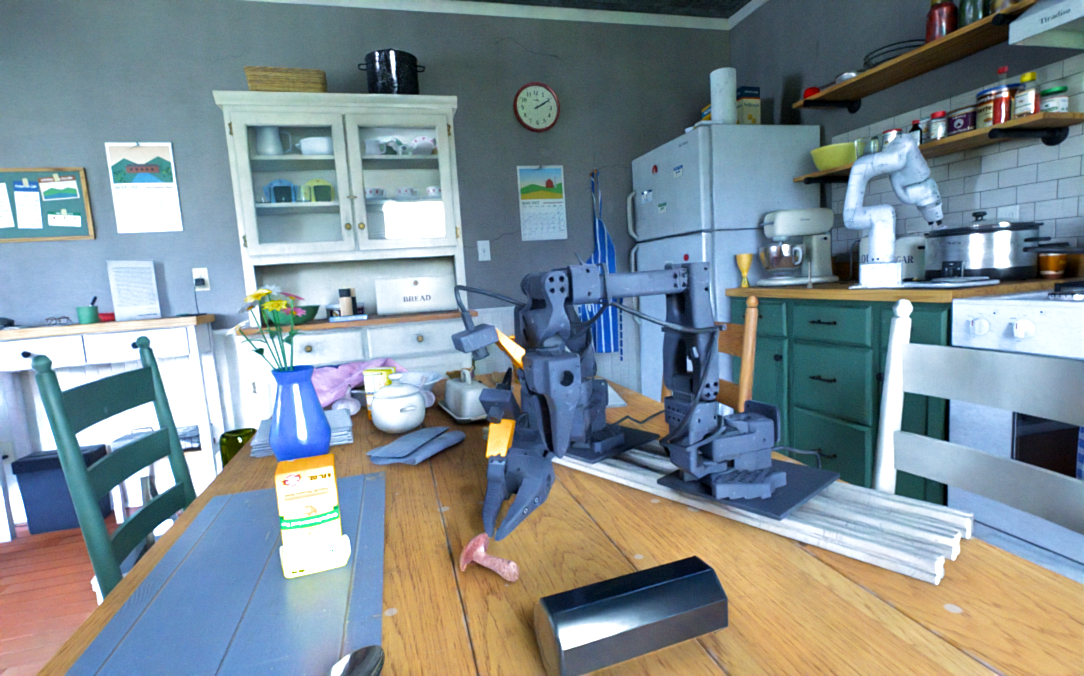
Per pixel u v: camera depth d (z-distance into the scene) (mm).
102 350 2456
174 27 2638
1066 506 640
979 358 740
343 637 425
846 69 2608
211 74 2697
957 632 387
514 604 455
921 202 2045
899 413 849
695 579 388
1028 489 682
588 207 3281
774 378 2390
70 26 2530
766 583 461
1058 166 1829
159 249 2710
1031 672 347
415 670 385
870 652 373
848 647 380
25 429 2607
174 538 623
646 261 3219
